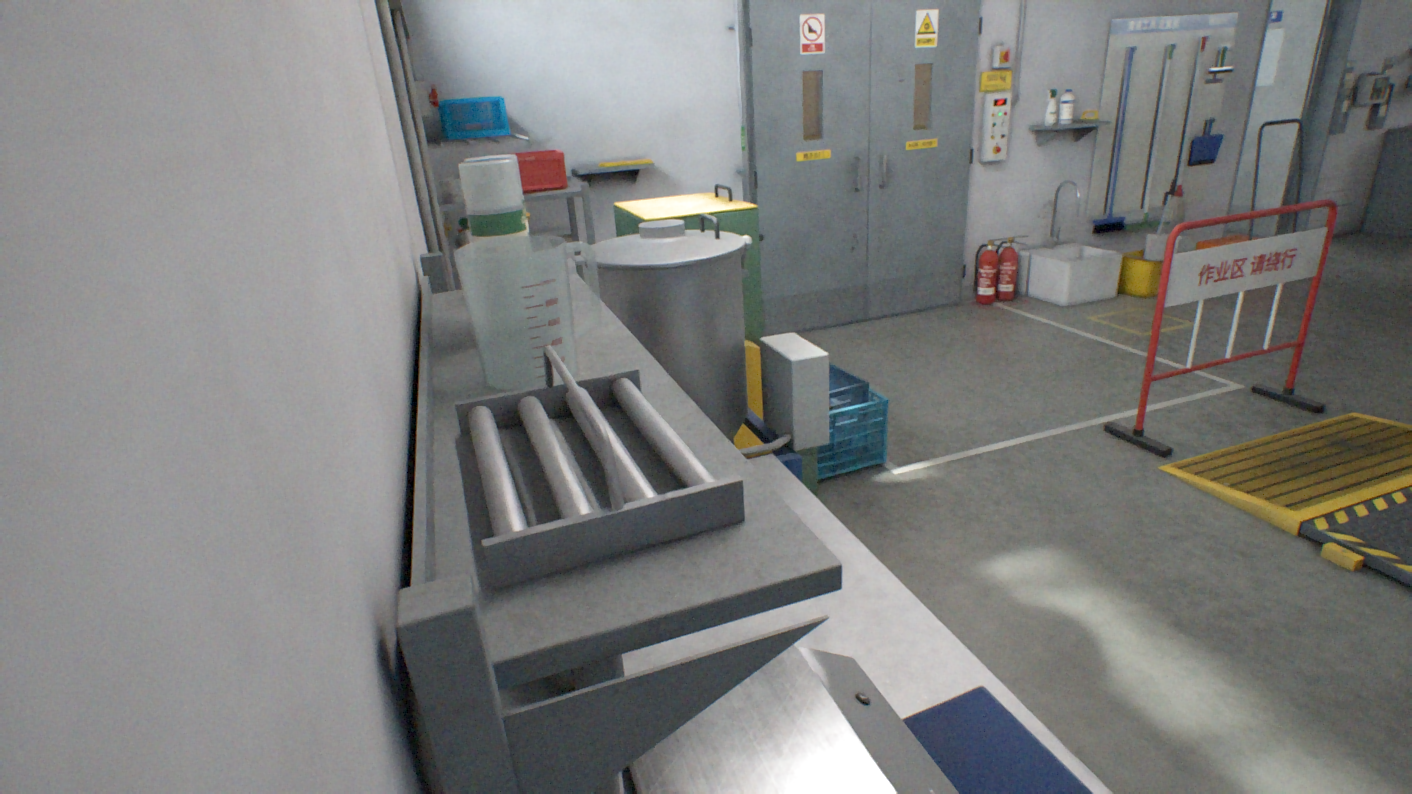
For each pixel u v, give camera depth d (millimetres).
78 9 159
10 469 107
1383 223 6560
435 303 1127
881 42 4533
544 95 4055
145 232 171
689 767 727
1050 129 5002
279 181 322
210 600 167
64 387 125
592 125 4192
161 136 193
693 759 736
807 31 4357
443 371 830
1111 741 1842
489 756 371
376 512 400
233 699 169
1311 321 4586
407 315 852
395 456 518
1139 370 4041
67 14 153
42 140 134
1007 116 5013
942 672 961
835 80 4517
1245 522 2665
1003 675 2066
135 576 137
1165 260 2964
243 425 213
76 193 143
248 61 308
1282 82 6376
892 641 1020
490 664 370
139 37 191
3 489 105
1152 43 5264
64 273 133
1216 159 5857
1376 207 6587
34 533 110
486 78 3932
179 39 223
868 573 1164
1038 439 3368
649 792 704
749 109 4443
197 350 189
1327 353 4088
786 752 736
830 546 1239
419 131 2143
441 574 467
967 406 3753
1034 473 3087
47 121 137
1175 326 4665
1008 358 4341
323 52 559
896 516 2853
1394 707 1880
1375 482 2748
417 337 939
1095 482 2988
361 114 771
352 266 491
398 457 533
